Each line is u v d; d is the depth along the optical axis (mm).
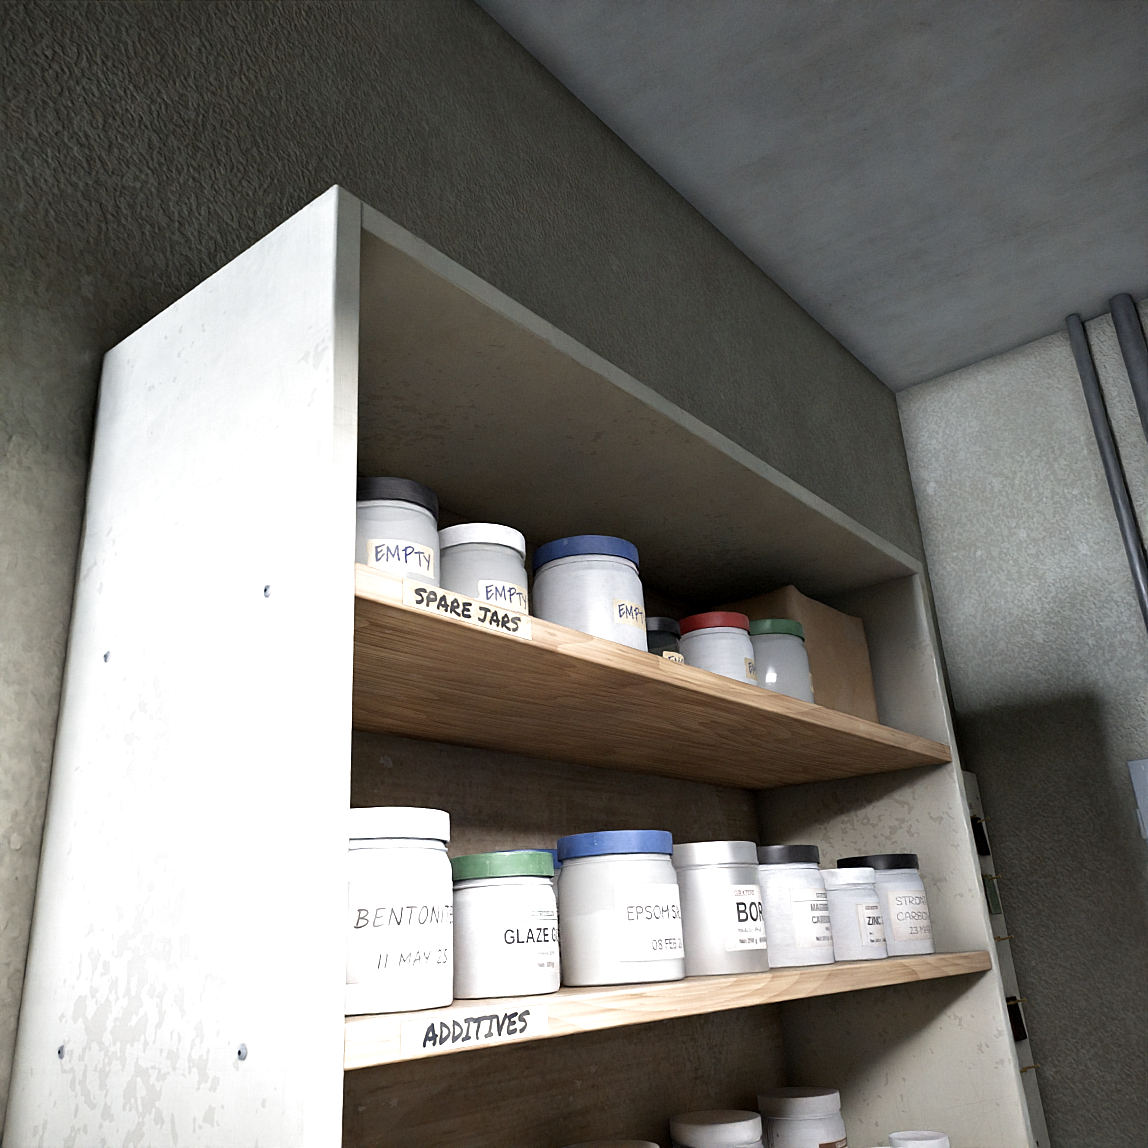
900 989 1201
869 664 1286
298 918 482
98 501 724
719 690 831
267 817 516
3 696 664
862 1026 1218
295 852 495
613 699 816
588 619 792
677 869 853
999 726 2087
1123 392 2091
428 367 784
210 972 515
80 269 790
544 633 669
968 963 1094
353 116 1098
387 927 547
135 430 714
